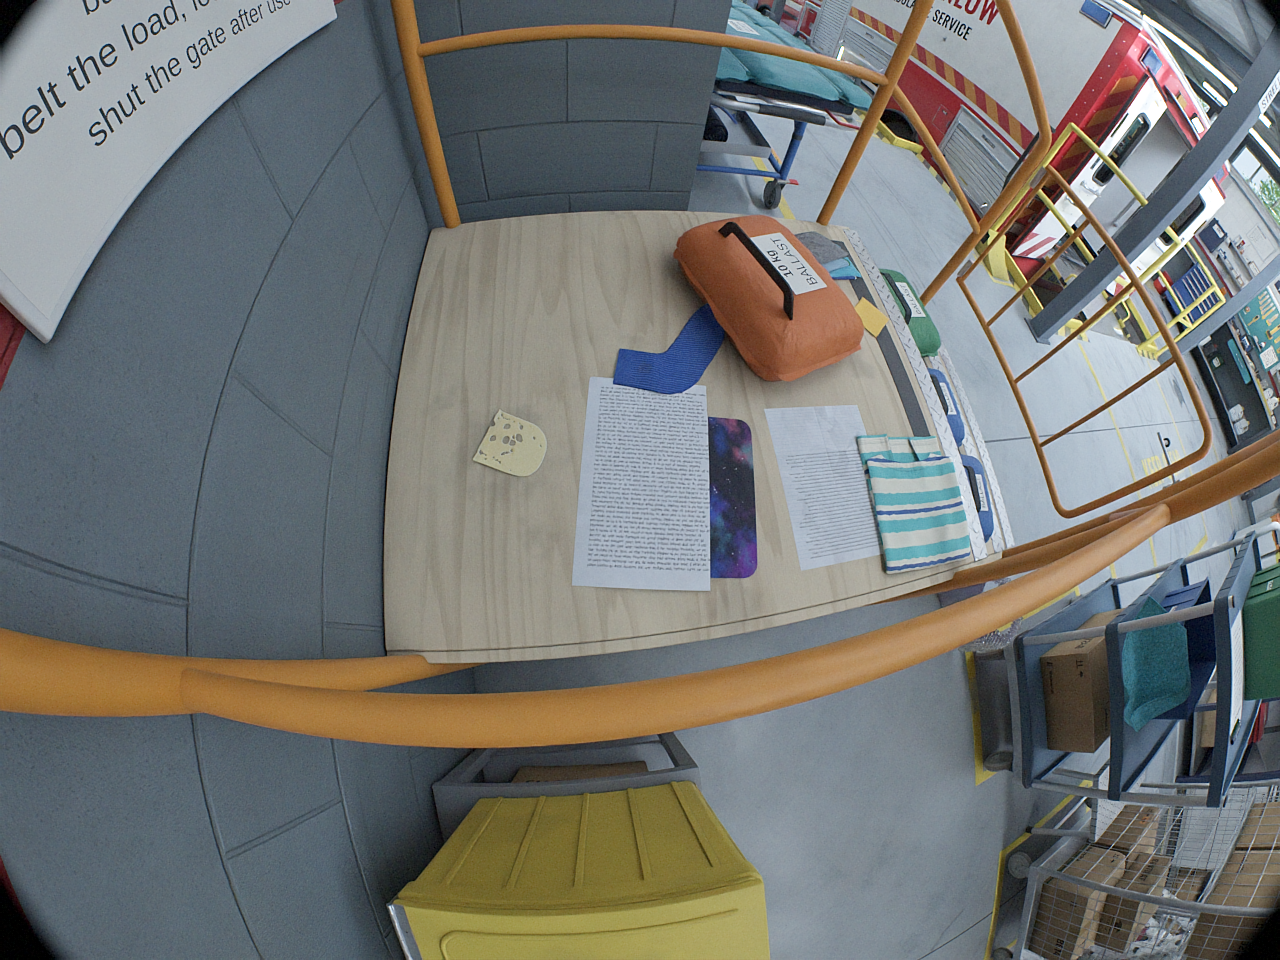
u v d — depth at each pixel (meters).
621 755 0.895
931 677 1.107
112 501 0.148
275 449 0.374
